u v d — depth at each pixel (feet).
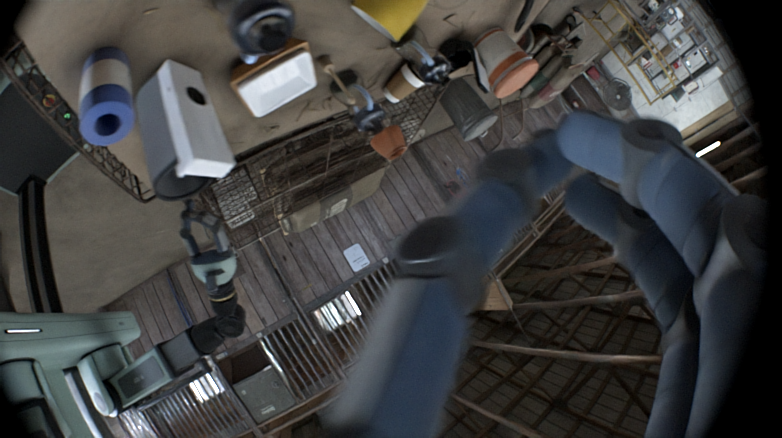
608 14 8.775
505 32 2.126
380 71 1.874
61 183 2.881
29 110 1.215
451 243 0.204
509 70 1.944
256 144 1.854
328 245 10.582
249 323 9.284
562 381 12.256
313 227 10.647
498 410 13.034
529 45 6.460
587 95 19.483
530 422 11.075
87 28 0.474
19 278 3.064
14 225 2.324
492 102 13.837
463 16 1.652
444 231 0.215
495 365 16.563
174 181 0.999
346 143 5.404
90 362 1.360
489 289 12.605
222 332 1.627
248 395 8.447
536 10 1.922
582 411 9.698
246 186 4.346
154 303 8.540
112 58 0.602
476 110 8.110
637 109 17.229
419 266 0.204
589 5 7.199
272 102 1.363
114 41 0.604
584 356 8.256
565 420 9.867
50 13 0.308
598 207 0.205
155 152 0.807
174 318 8.595
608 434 7.411
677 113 13.441
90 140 0.600
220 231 1.513
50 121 0.627
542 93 7.289
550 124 16.403
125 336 1.817
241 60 1.127
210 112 0.956
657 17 4.546
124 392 1.445
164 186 0.942
